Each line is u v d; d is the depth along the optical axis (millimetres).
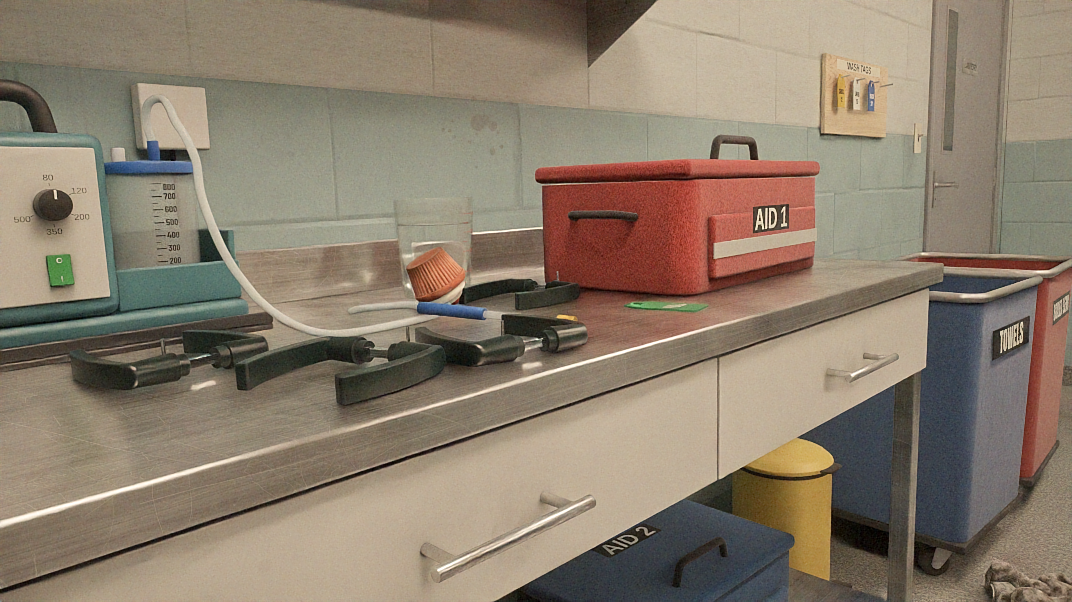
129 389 609
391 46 1230
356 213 1208
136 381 607
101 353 761
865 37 2541
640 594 1199
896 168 2829
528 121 1462
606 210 1106
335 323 918
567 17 1516
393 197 1255
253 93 1074
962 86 3304
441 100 1310
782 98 2168
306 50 1126
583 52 1557
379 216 1241
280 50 1098
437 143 1311
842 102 2369
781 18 2128
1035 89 3738
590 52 1556
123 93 956
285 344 796
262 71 1081
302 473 484
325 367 683
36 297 727
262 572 478
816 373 1036
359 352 676
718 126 1941
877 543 2210
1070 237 3710
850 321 1105
